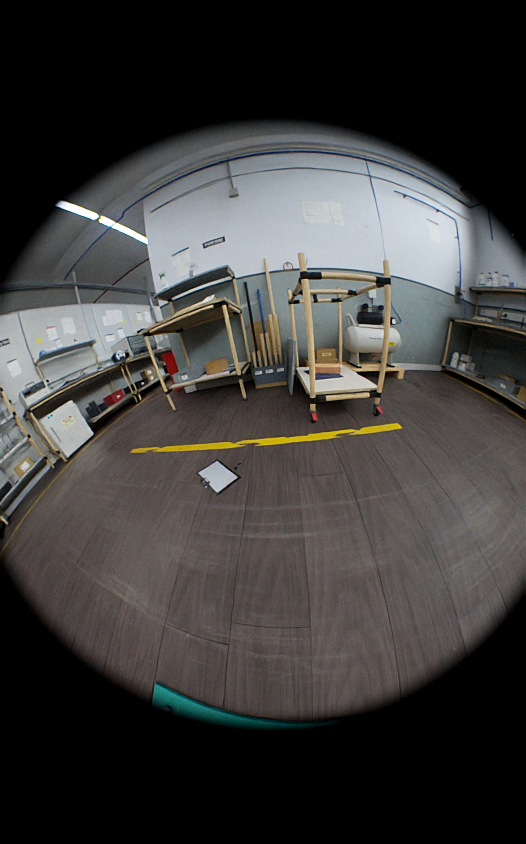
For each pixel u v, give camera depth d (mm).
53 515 315
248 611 201
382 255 779
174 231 669
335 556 289
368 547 284
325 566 274
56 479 589
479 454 347
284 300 1178
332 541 324
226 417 1000
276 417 903
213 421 982
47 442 766
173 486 553
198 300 1153
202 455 705
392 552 250
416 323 1121
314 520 387
